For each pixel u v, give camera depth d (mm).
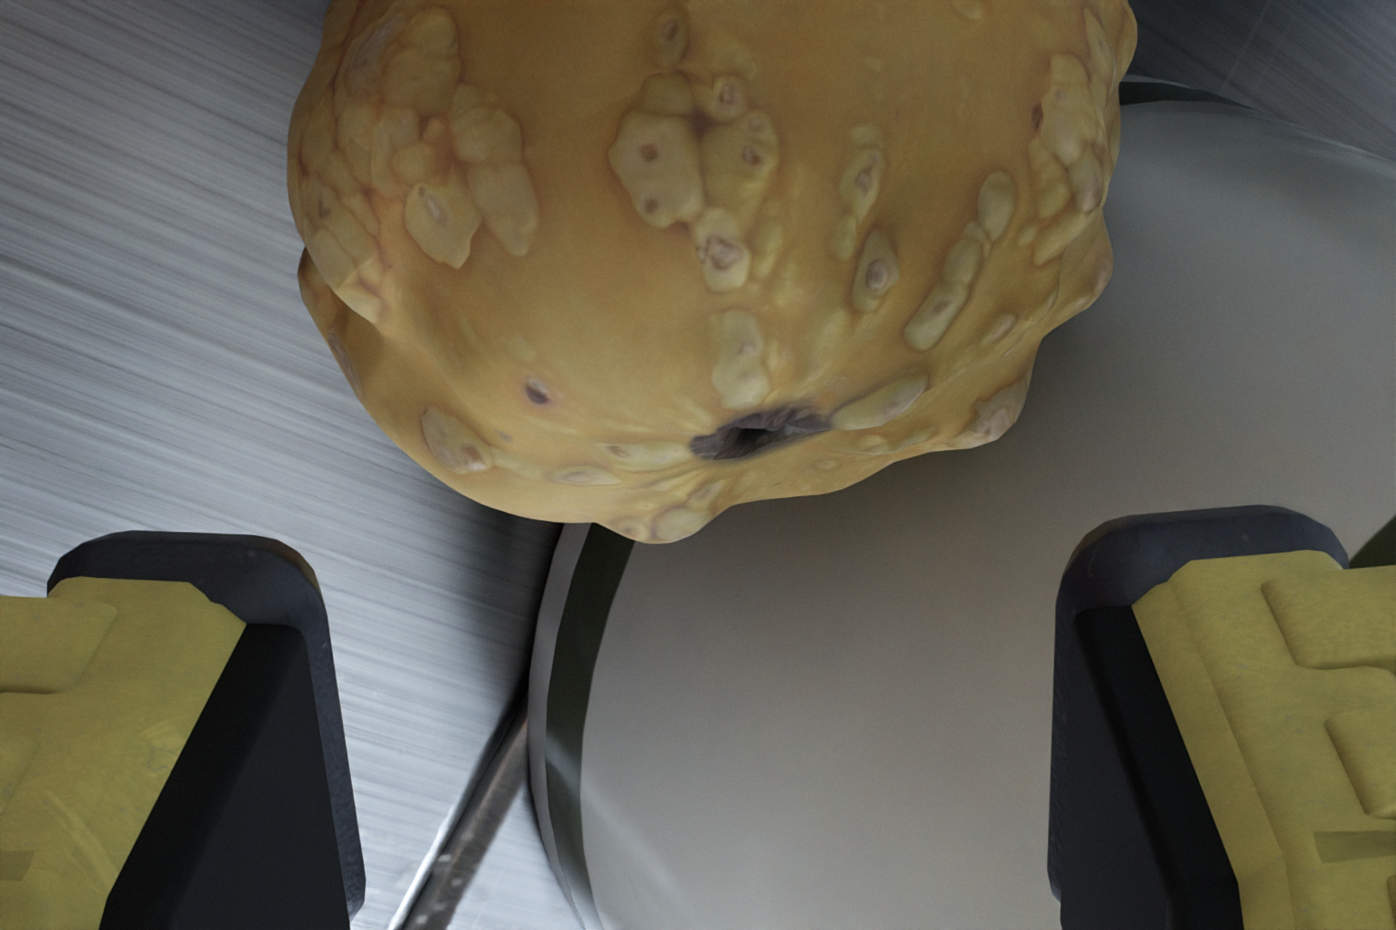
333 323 194
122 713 111
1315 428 201
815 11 170
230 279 228
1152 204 234
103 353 224
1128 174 241
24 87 211
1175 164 241
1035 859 197
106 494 230
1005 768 202
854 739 216
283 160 226
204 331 229
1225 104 265
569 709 254
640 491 190
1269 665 110
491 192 171
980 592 211
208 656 117
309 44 223
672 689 238
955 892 203
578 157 168
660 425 178
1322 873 98
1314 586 115
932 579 215
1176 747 108
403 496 247
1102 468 210
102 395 226
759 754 226
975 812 203
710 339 172
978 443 198
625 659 245
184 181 222
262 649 118
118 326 224
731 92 166
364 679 253
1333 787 103
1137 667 114
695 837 235
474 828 270
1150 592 117
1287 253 222
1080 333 222
